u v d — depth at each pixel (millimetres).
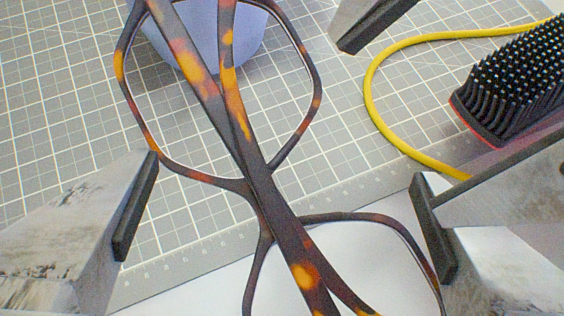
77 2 377
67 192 93
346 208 288
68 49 351
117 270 94
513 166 73
